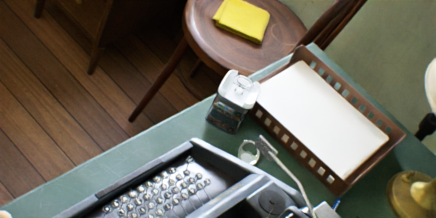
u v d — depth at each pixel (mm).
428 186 1591
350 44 2496
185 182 1350
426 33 2302
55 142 2379
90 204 1305
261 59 2236
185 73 2767
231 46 2228
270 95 1654
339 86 1790
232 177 1421
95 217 1304
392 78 2438
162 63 2760
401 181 1626
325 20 1918
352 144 1644
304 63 1761
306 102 1679
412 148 1738
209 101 1614
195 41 2194
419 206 1590
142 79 2676
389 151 1643
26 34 2625
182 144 1461
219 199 1308
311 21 2565
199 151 1461
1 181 2226
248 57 2222
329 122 1663
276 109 1633
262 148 1275
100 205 1332
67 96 2512
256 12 2338
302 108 1662
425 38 2310
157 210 1277
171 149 1496
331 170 1538
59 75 2558
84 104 2515
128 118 2532
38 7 2650
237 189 1328
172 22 2919
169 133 1520
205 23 2253
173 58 2344
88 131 2450
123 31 2548
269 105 1633
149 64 2734
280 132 1584
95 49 2518
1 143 2309
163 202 1348
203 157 1460
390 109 2485
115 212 1318
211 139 1548
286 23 2384
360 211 1562
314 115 1661
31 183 2256
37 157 2321
